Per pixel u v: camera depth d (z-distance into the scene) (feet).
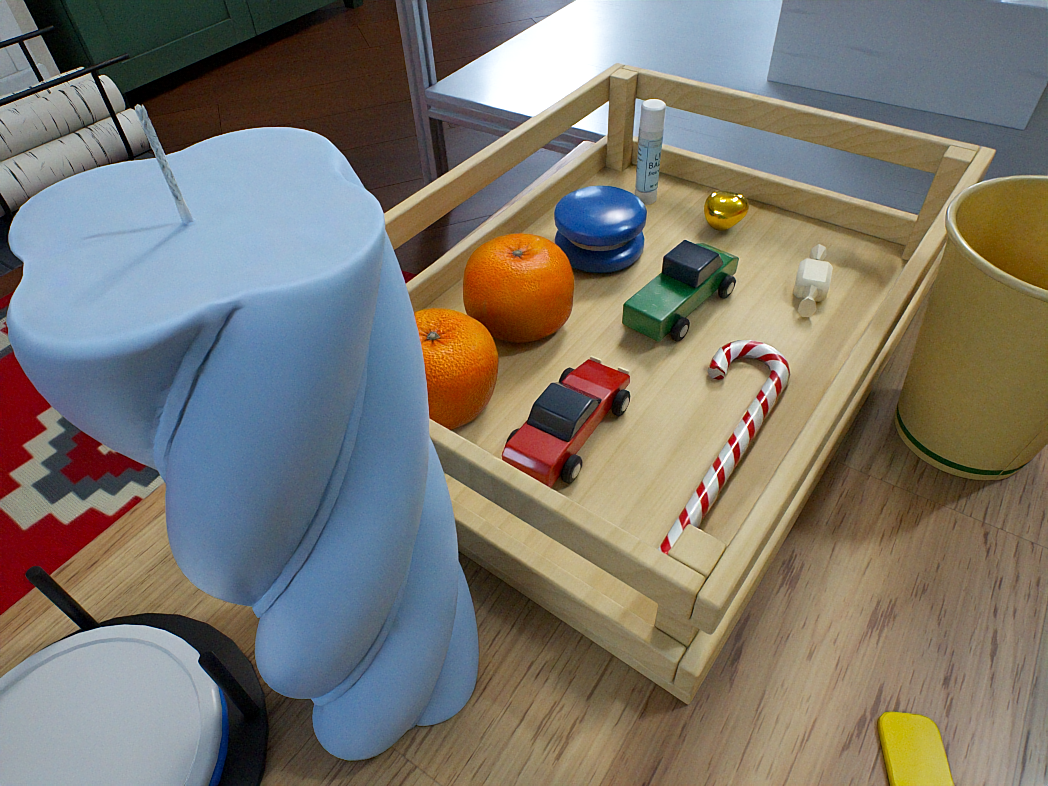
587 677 0.887
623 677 0.885
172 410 0.427
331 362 0.415
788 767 0.804
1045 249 1.008
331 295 0.396
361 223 0.429
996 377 0.911
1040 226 0.994
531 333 1.237
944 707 0.841
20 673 0.864
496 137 4.940
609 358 1.249
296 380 0.407
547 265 1.208
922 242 1.073
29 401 3.304
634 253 1.402
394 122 5.186
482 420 1.162
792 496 0.804
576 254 1.400
